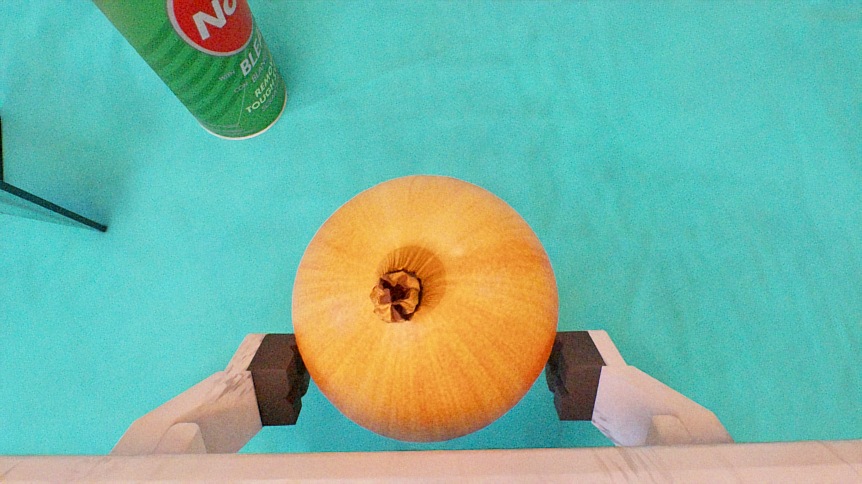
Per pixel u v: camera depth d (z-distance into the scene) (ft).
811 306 1.031
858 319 1.032
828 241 1.079
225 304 0.936
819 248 1.072
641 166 1.094
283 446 0.874
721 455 0.242
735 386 0.970
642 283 1.016
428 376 0.288
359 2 1.158
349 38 1.127
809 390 0.980
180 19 0.681
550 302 0.341
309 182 1.020
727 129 1.140
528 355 0.321
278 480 0.224
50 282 0.921
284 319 0.937
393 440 0.892
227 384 0.327
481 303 0.290
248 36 0.820
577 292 0.999
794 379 0.984
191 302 0.932
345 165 1.037
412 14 1.160
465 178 1.051
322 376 0.324
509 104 1.111
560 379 0.385
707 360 0.980
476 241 0.305
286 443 0.876
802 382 0.983
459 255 0.294
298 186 1.015
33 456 0.239
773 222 1.081
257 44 0.862
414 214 0.310
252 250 0.970
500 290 0.300
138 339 0.905
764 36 1.229
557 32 1.179
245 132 1.009
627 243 1.038
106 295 0.923
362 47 1.123
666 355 0.977
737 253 1.052
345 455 0.242
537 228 1.032
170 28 0.688
